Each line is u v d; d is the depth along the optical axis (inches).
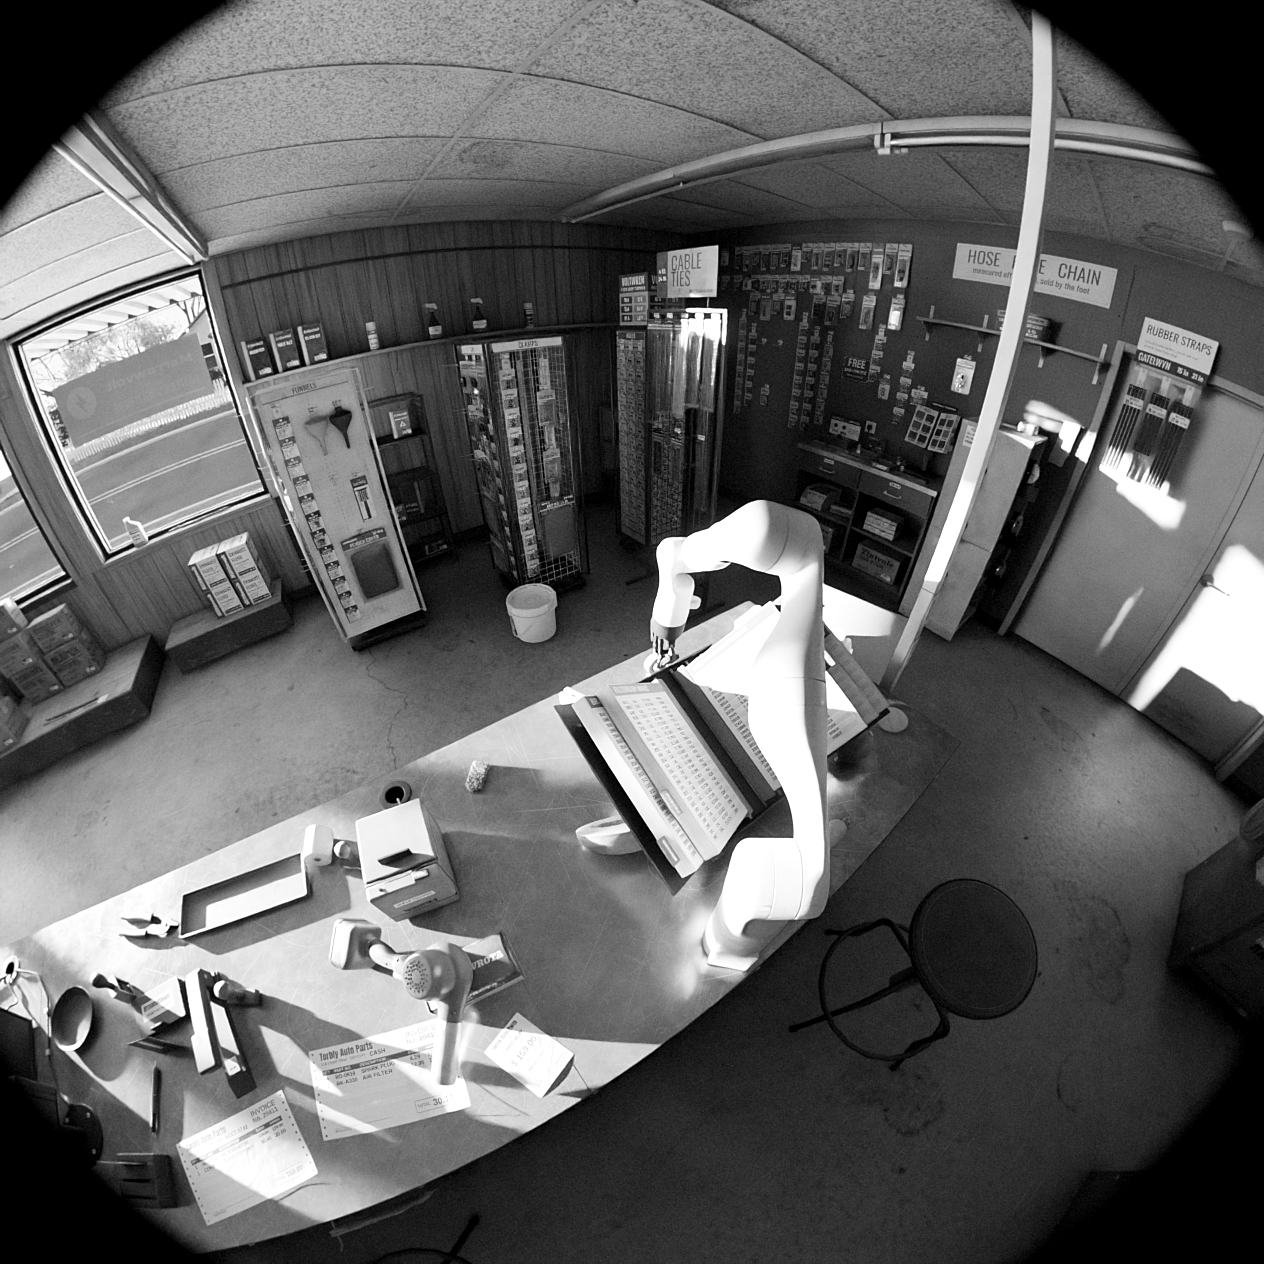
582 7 20.51
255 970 21.62
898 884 60.64
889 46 20.80
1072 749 76.19
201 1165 10.96
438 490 132.08
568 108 41.57
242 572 105.20
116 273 50.10
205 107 19.84
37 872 50.52
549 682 99.54
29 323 45.41
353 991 21.76
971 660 100.79
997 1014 24.76
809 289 111.73
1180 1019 30.53
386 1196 12.72
